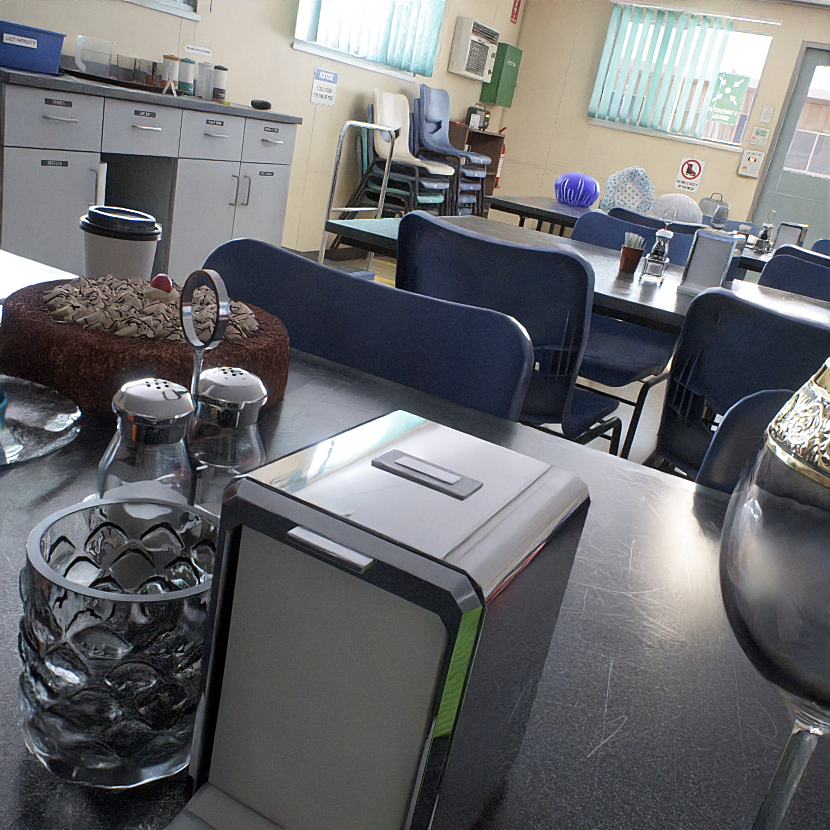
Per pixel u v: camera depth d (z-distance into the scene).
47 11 3.203
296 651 0.281
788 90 6.480
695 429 1.598
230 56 4.170
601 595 0.544
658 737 0.420
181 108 3.246
